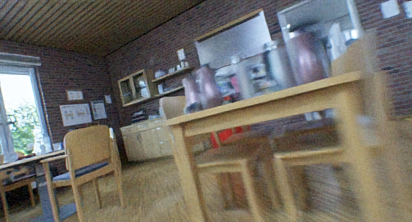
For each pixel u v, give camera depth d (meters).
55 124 3.800
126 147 4.391
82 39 4.055
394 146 1.786
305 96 0.696
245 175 0.898
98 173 1.772
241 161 0.933
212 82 0.925
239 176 2.000
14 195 2.900
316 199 1.254
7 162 1.947
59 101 3.956
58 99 3.952
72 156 1.586
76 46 4.279
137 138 4.212
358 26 2.770
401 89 2.599
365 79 0.832
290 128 1.440
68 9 3.073
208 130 0.883
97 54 4.942
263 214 1.234
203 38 3.831
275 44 0.855
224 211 1.388
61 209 2.335
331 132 1.032
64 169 3.752
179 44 4.116
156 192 2.138
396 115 2.645
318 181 1.482
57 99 3.935
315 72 0.737
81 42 4.164
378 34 2.661
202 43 3.837
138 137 4.196
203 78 0.923
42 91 3.736
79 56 4.559
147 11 3.654
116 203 2.103
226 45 3.617
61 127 3.876
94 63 4.863
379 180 1.295
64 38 3.852
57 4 2.911
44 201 2.124
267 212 1.245
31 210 2.680
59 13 3.113
